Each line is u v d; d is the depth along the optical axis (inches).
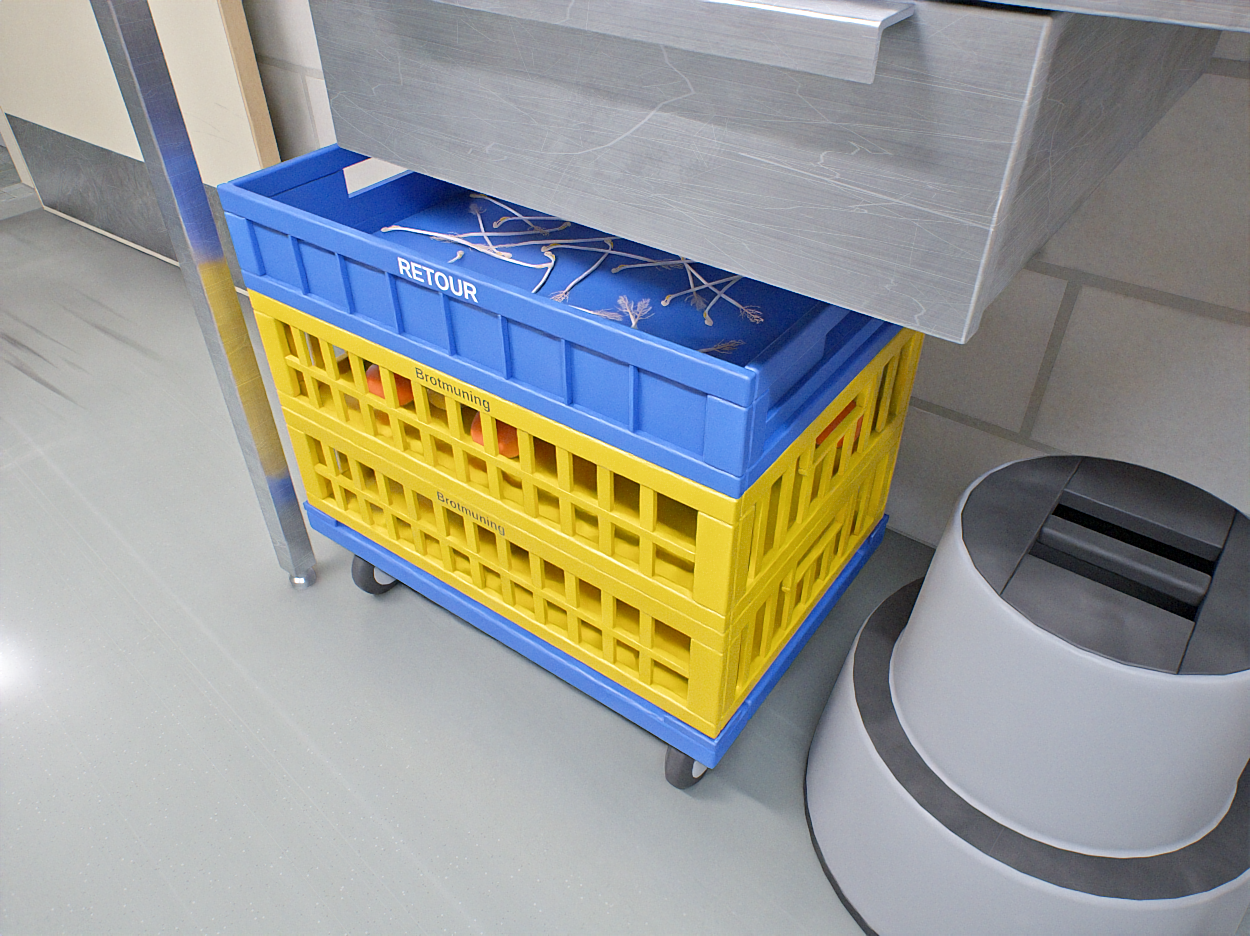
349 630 47.63
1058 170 18.90
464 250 40.72
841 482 36.28
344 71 24.54
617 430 29.04
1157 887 28.89
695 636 32.14
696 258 20.48
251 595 49.62
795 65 15.46
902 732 33.32
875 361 33.95
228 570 51.12
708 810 39.56
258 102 63.18
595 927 35.72
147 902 36.63
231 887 37.06
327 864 37.77
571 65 19.92
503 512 35.42
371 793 40.28
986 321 43.53
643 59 18.75
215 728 42.98
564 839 38.55
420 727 42.94
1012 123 15.12
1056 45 15.26
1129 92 21.80
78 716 43.57
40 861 37.99
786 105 17.36
